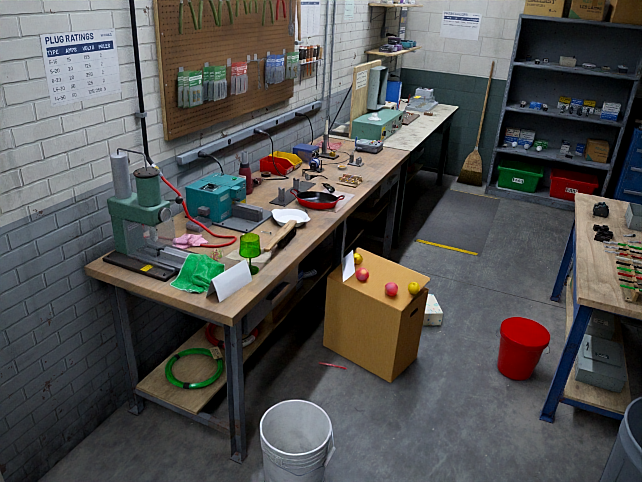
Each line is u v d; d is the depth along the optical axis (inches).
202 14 95.36
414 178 234.32
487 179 217.62
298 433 89.33
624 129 187.06
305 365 115.76
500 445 96.89
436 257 165.67
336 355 119.41
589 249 103.93
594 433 100.12
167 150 97.34
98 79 78.13
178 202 82.47
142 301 100.79
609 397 98.73
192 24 93.47
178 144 99.94
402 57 228.54
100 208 84.94
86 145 79.11
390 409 104.56
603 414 97.24
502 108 203.36
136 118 87.77
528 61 198.70
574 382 102.49
